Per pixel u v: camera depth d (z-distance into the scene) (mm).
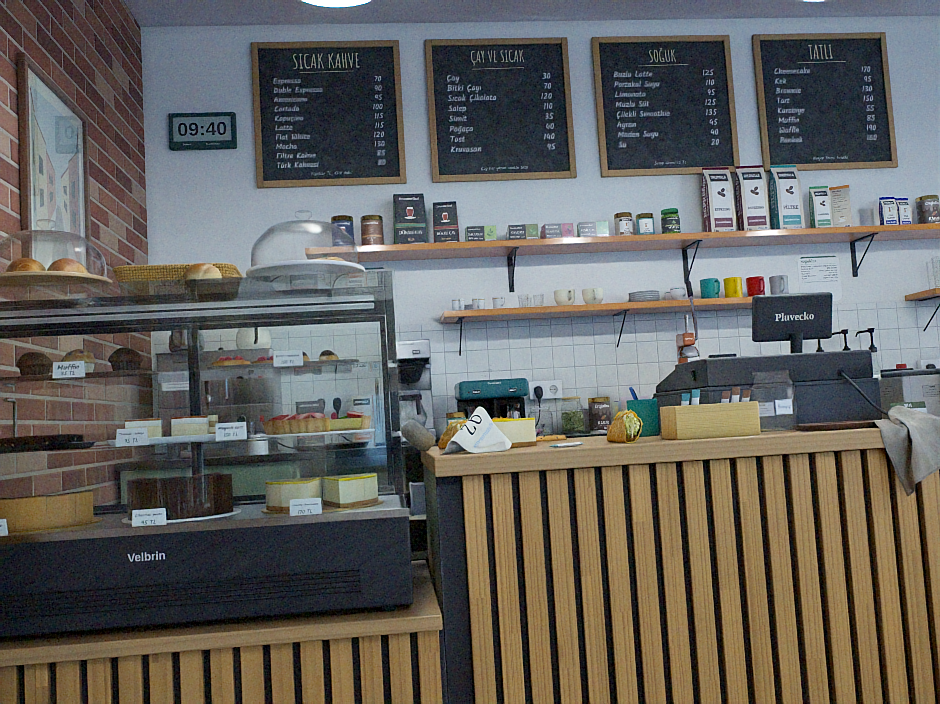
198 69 4018
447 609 1722
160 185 3961
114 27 3581
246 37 4050
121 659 1640
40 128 2690
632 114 4183
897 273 4267
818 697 1761
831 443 1775
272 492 1879
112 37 3556
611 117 4172
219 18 3970
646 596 1743
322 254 3783
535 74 4152
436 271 4051
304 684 1668
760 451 1760
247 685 1657
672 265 4161
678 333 4129
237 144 4008
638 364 4099
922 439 1790
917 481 1741
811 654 1766
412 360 3658
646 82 4202
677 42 4233
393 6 3954
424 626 1670
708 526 1784
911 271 4275
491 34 4164
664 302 3890
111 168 3440
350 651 1680
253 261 3974
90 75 3238
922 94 4353
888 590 1792
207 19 3973
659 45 4223
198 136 3963
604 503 1750
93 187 3207
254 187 4000
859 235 4089
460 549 1733
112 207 3424
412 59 4118
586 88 4188
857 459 1807
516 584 1720
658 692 1731
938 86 4365
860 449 1828
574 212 4136
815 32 4324
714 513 1770
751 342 4160
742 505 1776
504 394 3732
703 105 4221
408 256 3945
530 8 4053
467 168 4086
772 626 1781
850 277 4242
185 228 3956
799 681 1759
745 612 1778
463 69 4121
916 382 2058
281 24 4065
